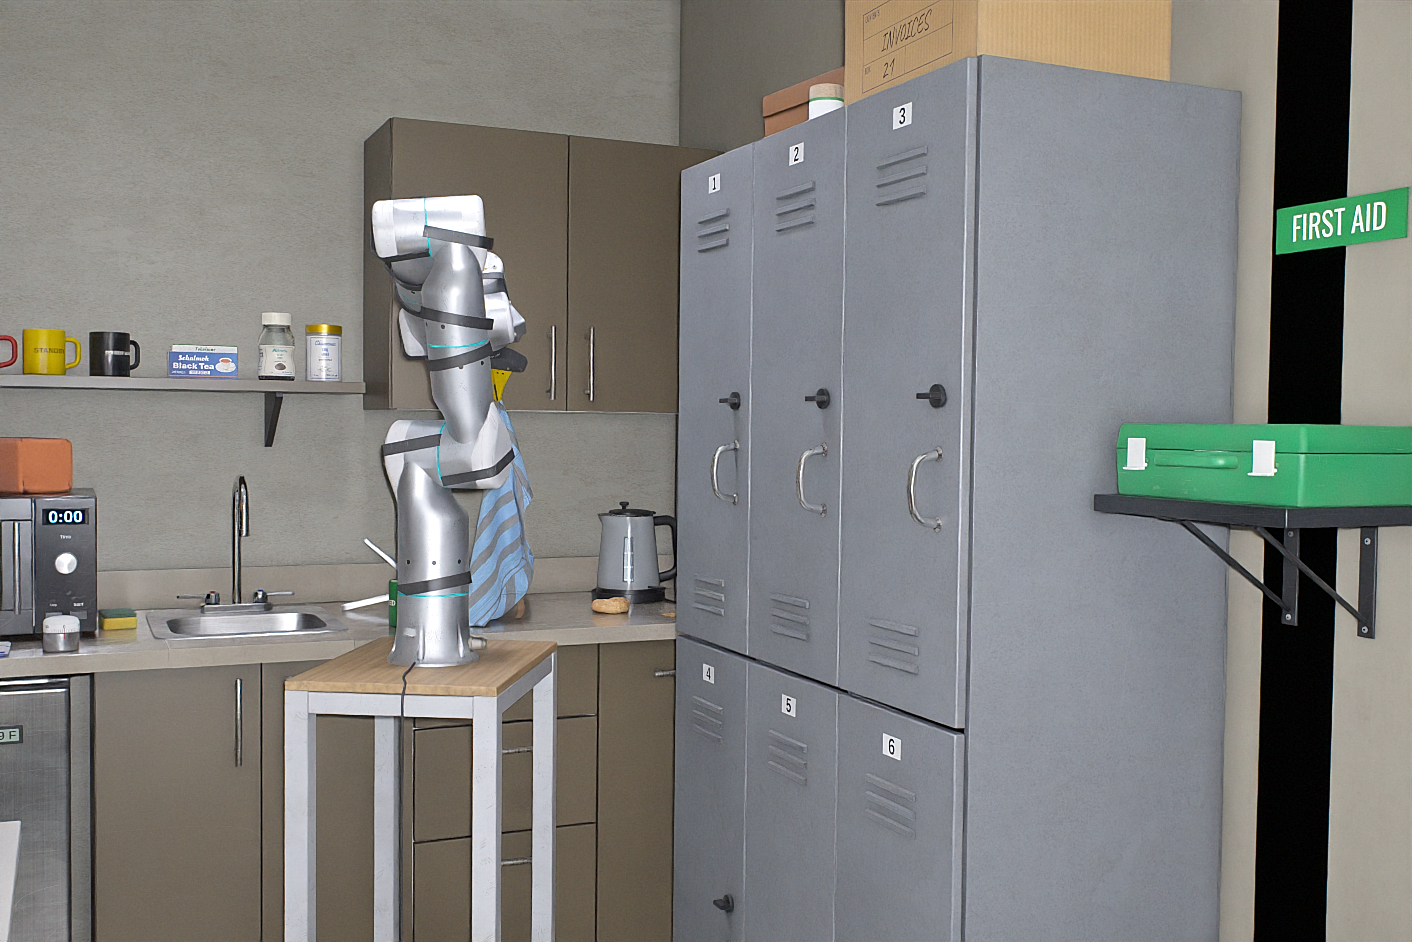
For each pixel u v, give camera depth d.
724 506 2.393
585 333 3.272
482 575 2.972
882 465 1.929
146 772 2.667
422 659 2.431
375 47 3.361
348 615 3.129
